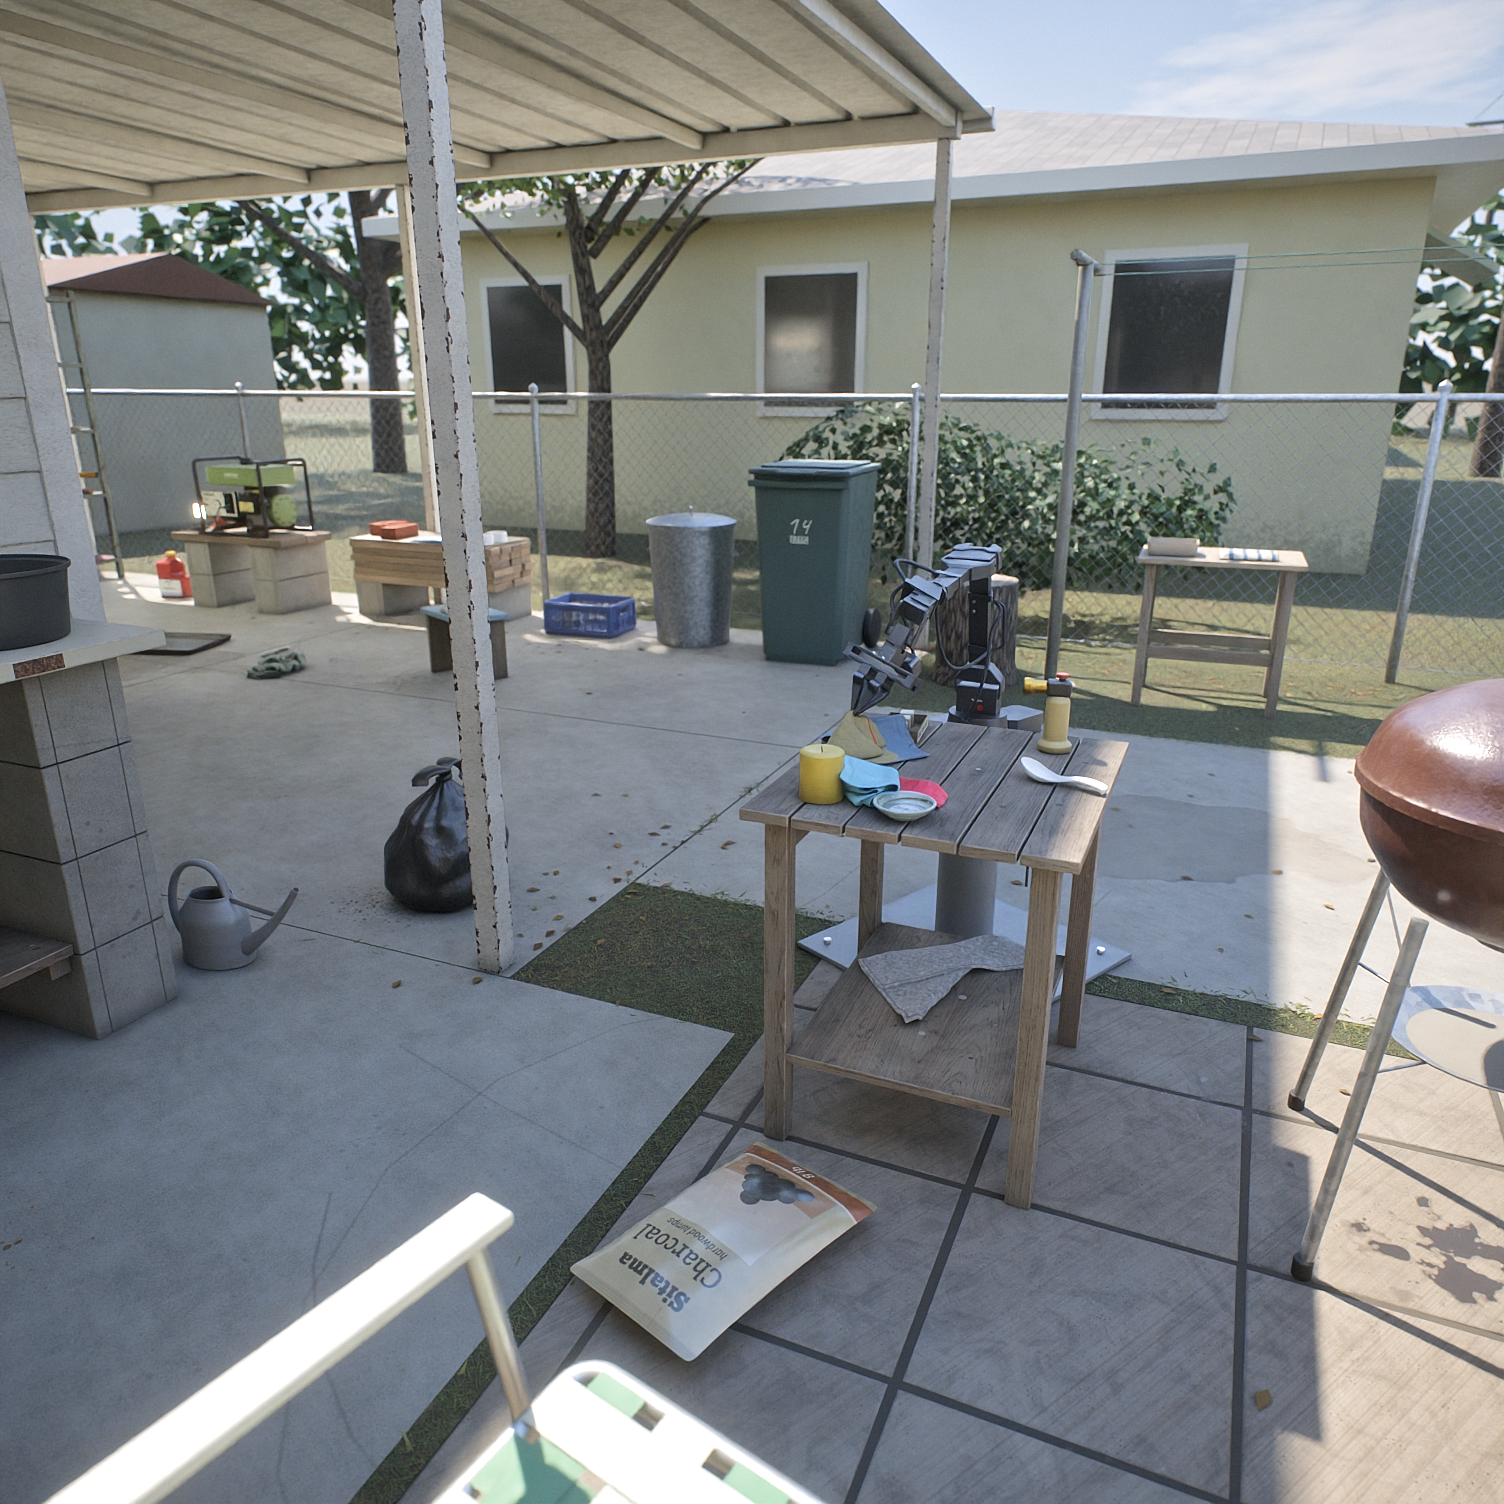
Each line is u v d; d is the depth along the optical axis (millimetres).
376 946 2632
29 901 2214
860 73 4276
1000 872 3023
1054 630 4812
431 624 5055
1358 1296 1631
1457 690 1575
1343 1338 1557
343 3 3268
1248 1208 1802
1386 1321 1586
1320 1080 2126
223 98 4715
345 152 5724
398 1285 876
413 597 6547
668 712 4497
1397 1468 1374
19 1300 1625
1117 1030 2289
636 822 3370
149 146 5307
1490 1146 1946
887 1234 1743
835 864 3074
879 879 2305
